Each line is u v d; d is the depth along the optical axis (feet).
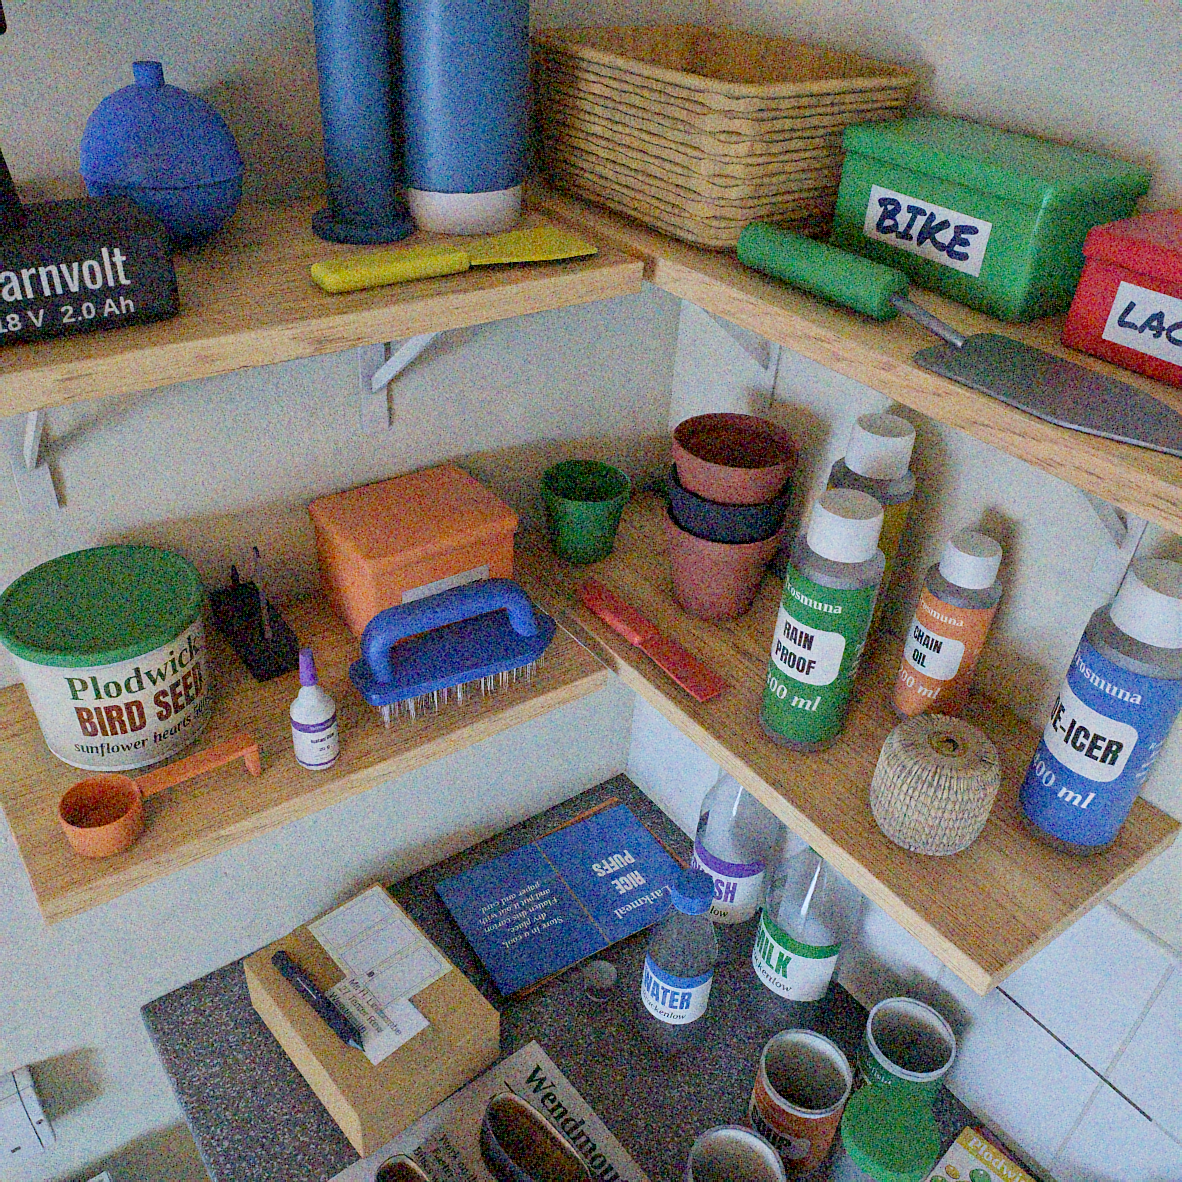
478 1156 3.014
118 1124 3.562
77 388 1.592
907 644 2.556
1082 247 1.787
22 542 2.390
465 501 2.781
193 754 2.387
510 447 3.114
